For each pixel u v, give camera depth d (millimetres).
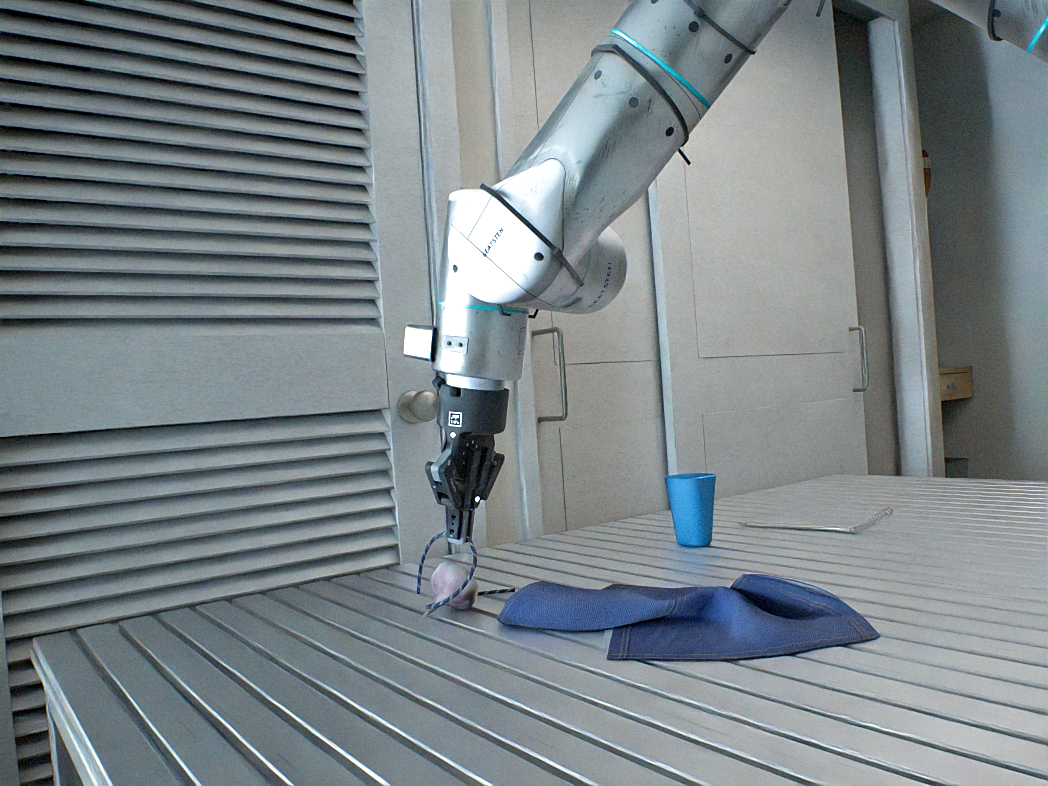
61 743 840
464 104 1366
